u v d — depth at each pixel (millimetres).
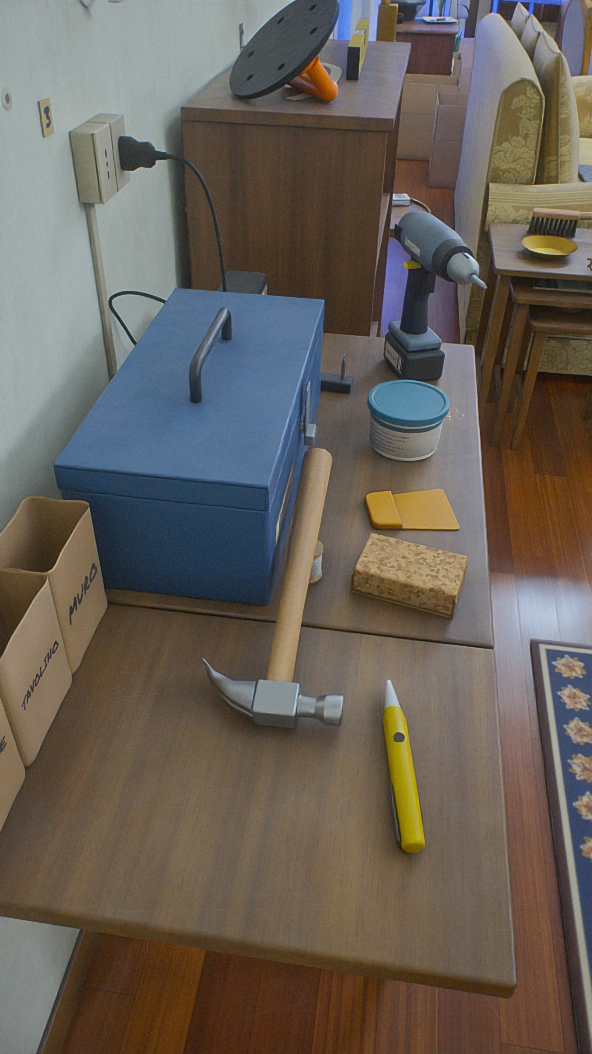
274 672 648
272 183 1189
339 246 1233
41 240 811
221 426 733
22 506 674
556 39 7445
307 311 941
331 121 1120
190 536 708
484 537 840
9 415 783
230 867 550
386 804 590
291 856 557
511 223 2348
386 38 1914
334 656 704
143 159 917
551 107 2368
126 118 1010
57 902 528
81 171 870
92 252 942
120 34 962
